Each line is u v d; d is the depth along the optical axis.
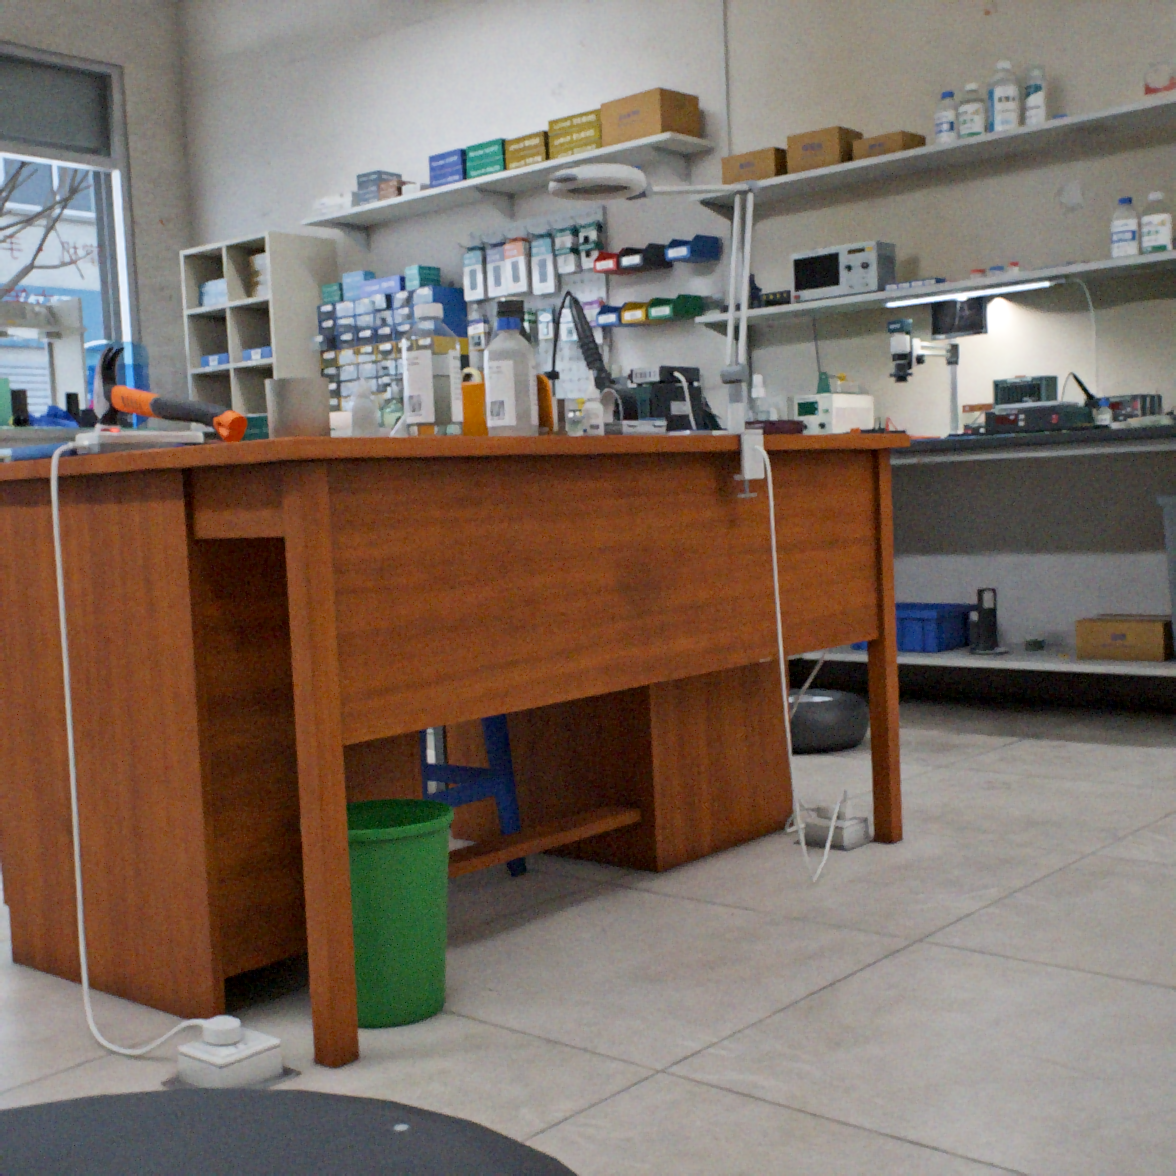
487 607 2.024
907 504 4.640
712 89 4.997
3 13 6.257
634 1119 1.637
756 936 2.272
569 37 5.381
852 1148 1.544
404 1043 1.895
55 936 2.229
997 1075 1.714
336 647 1.815
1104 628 3.912
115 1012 2.066
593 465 2.183
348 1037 1.834
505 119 5.613
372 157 6.104
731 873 2.643
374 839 1.912
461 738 2.969
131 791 2.067
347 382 6.032
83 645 2.119
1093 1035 1.823
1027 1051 1.781
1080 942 2.179
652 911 2.429
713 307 5.055
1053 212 4.272
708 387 5.092
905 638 4.284
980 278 4.160
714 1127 1.608
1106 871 2.553
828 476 2.651
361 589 1.861
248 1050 1.774
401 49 5.946
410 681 1.922
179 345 6.883
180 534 1.946
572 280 5.426
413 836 1.935
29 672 2.222
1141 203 4.110
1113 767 3.426
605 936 2.306
